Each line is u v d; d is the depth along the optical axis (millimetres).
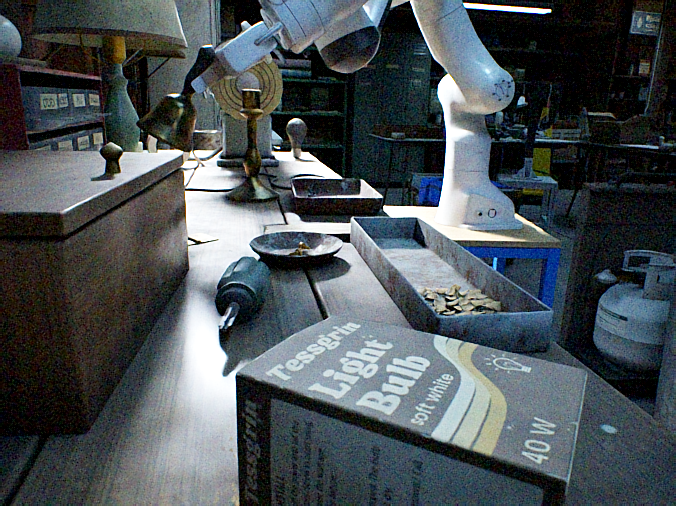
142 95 2739
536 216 4546
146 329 358
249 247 588
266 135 1280
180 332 371
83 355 251
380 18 895
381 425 165
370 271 519
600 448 259
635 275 1967
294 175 1124
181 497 219
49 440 252
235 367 325
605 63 6683
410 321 394
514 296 403
